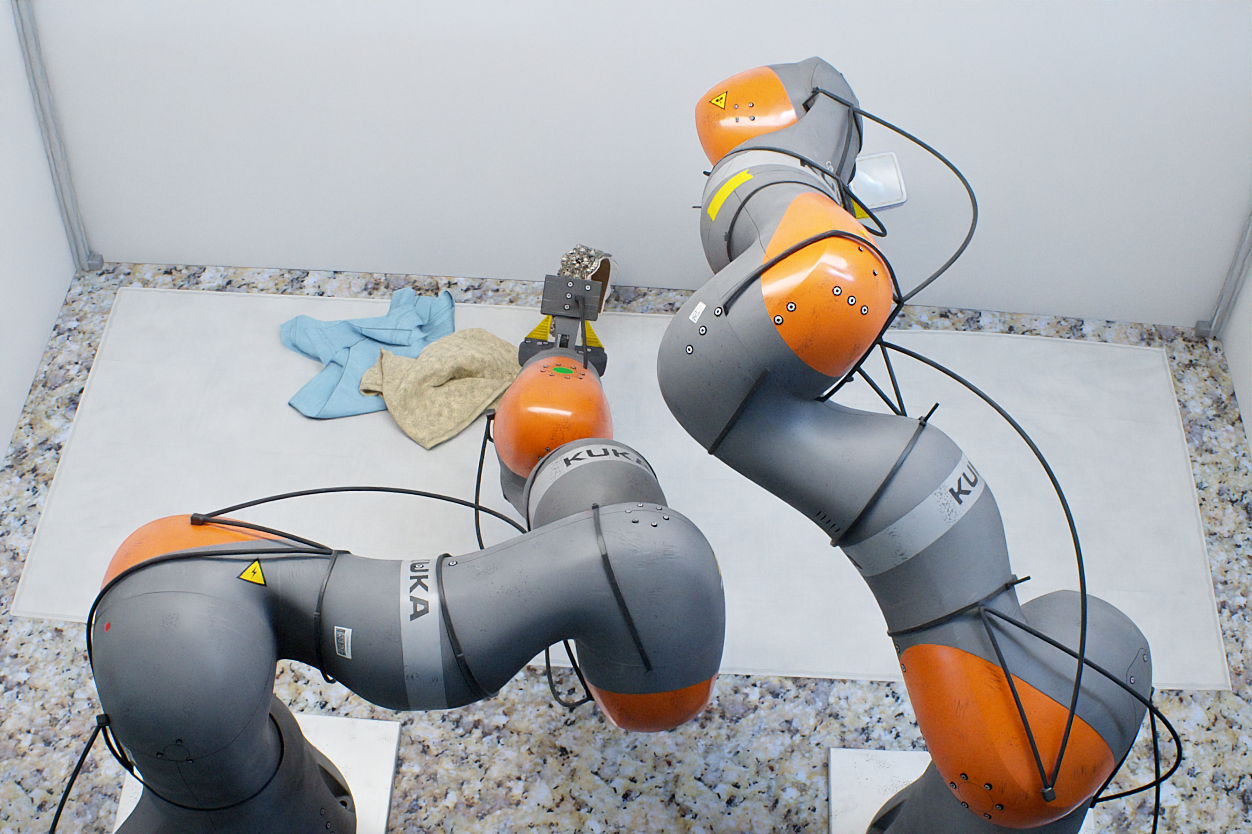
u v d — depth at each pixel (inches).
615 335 87.77
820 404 54.99
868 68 77.94
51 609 74.92
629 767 70.67
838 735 71.97
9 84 77.07
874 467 53.03
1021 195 83.42
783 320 51.63
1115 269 86.91
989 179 82.77
